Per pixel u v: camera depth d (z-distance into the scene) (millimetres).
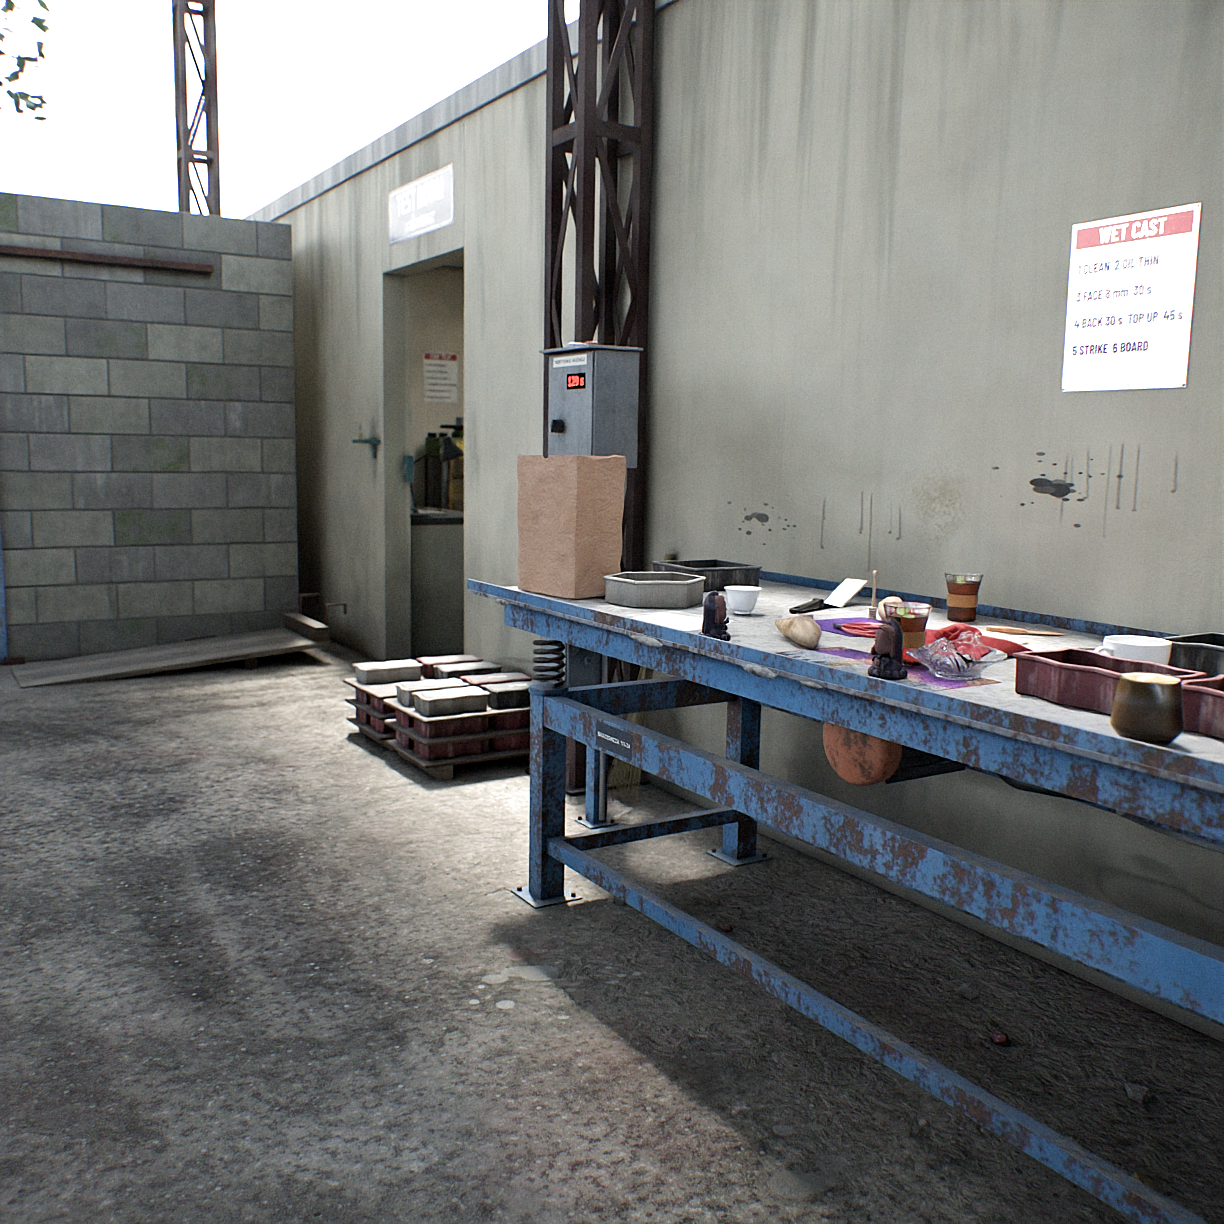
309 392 7265
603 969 2706
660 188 3947
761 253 3521
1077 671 1787
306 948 2789
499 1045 2354
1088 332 2587
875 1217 1845
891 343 3092
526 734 4421
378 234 6139
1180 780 1426
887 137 3063
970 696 1865
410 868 3329
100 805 3849
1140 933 1595
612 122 3854
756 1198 1887
